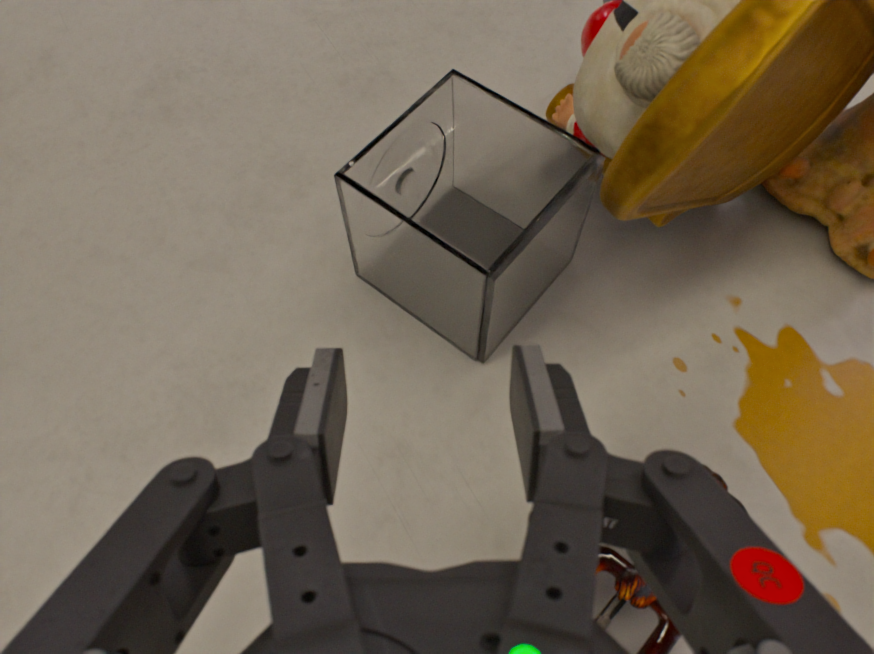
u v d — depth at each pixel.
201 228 0.340
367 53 0.397
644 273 0.322
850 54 0.237
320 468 0.143
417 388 0.296
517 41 0.399
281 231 0.338
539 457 0.142
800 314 0.309
